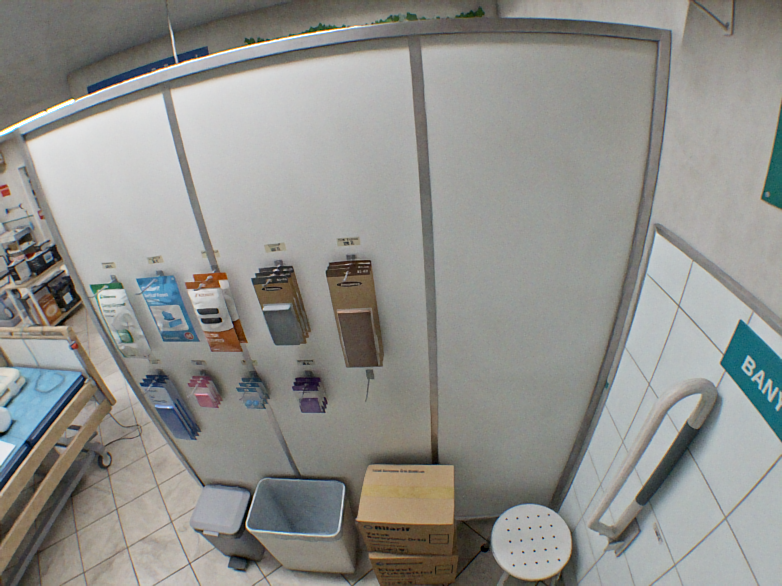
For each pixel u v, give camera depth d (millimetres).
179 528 1782
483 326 1069
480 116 780
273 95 777
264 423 1362
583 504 1243
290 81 760
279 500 1617
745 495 479
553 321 1048
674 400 583
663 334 799
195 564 1600
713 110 559
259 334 1133
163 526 1787
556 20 647
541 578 1126
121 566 1543
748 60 438
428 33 688
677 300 739
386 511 1200
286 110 794
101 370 3092
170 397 1265
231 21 2141
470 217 905
